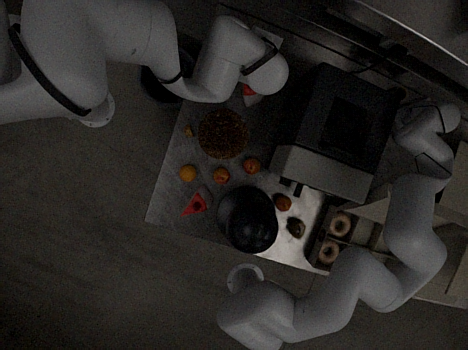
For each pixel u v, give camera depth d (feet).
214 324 6.155
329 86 2.084
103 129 5.424
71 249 5.638
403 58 2.500
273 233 2.289
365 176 2.197
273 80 1.441
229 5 2.570
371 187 2.970
